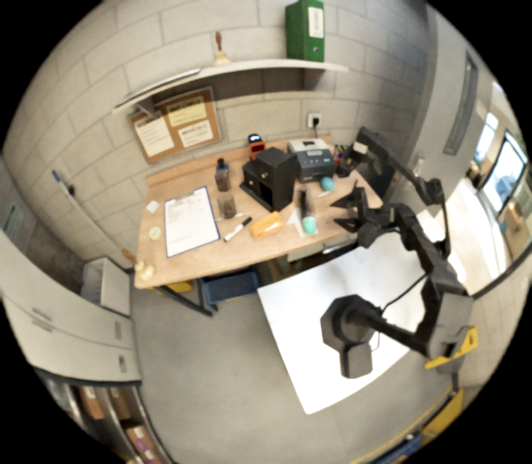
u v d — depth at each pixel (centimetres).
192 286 142.6
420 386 61.5
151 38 31.4
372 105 84.2
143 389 81.1
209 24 36.1
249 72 60.5
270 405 83.9
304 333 48.7
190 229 68.8
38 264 47.4
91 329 64.5
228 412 79.3
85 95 33.7
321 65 46.0
